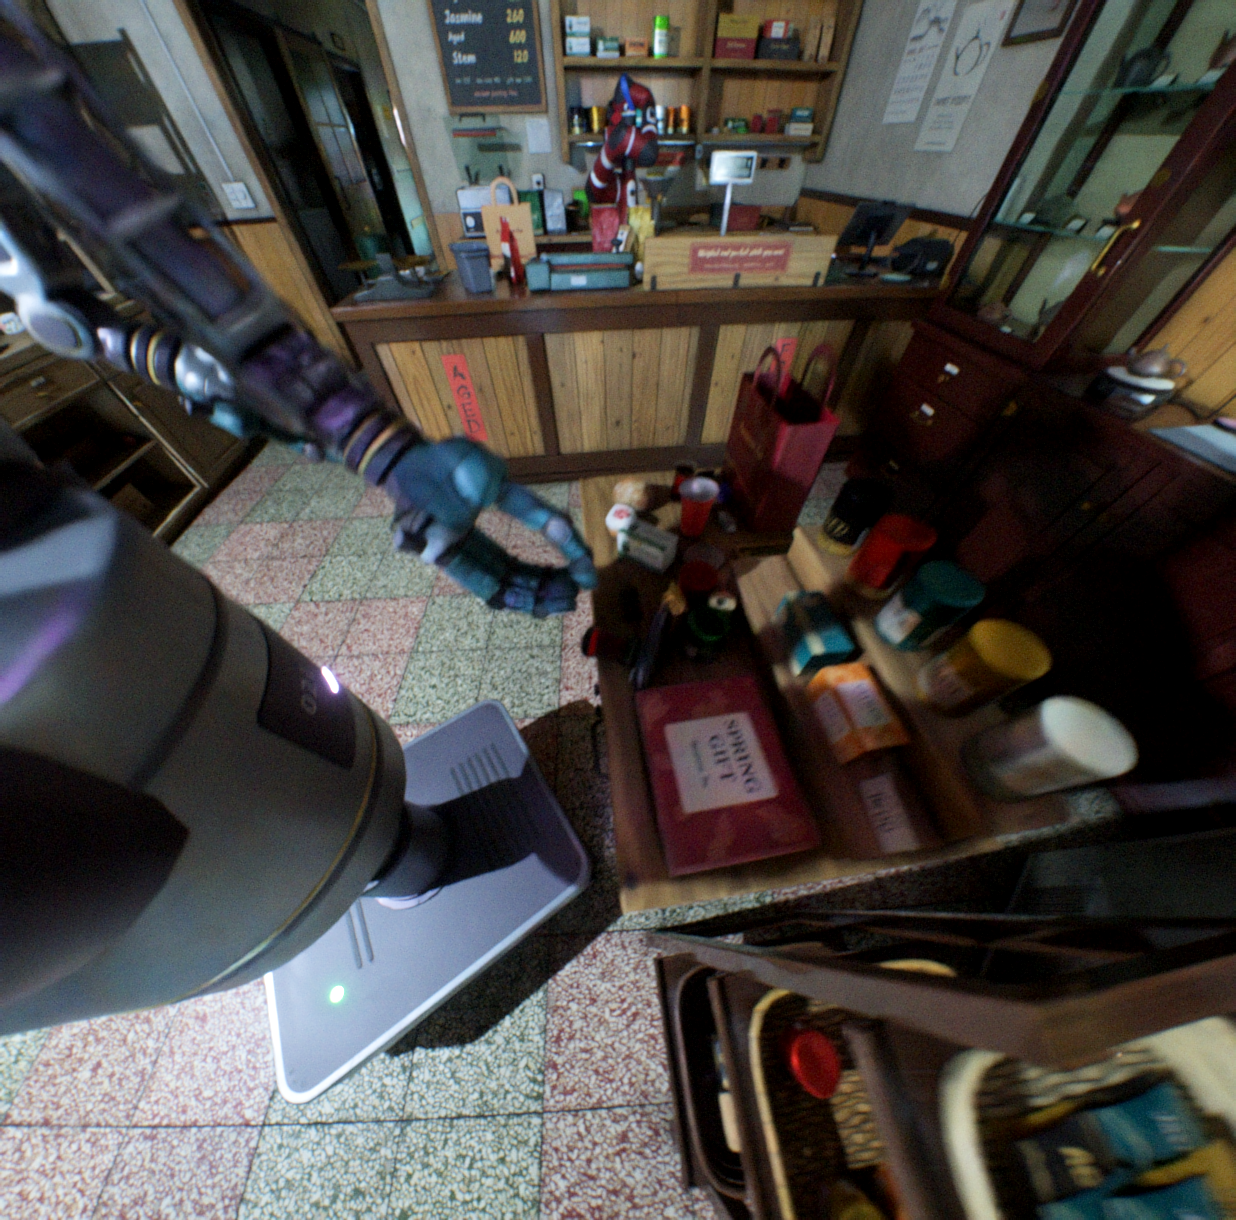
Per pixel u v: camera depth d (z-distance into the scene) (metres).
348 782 0.403
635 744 0.564
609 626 0.699
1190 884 0.666
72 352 0.483
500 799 0.914
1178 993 0.200
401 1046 0.840
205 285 0.289
